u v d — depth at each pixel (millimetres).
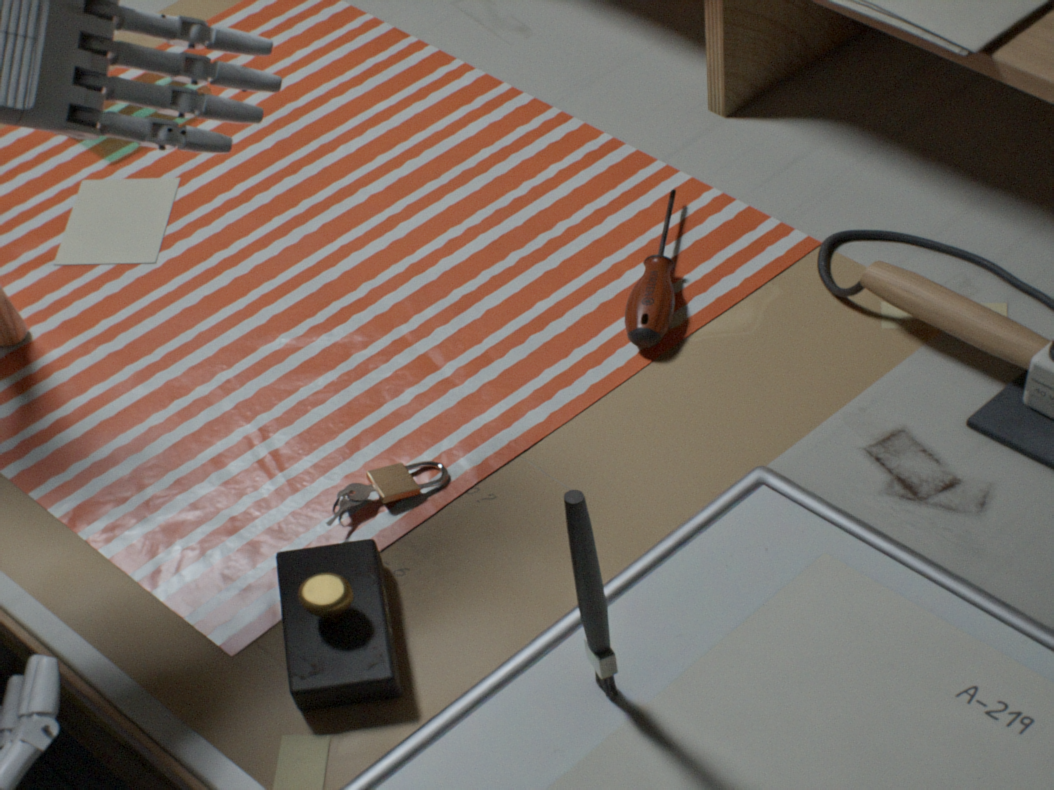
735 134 1215
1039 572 959
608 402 1065
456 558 998
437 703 937
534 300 1126
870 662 884
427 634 966
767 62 1220
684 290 1120
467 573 991
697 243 1146
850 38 1273
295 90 1286
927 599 907
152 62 869
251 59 1315
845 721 864
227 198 1215
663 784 850
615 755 862
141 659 971
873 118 1214
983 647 885
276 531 1020
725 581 925
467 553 1000
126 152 1256
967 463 1012
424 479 1036
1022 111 1206
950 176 1170
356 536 1013
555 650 906
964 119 1205
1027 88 988
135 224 1204
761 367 1073
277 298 1147
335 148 1240
